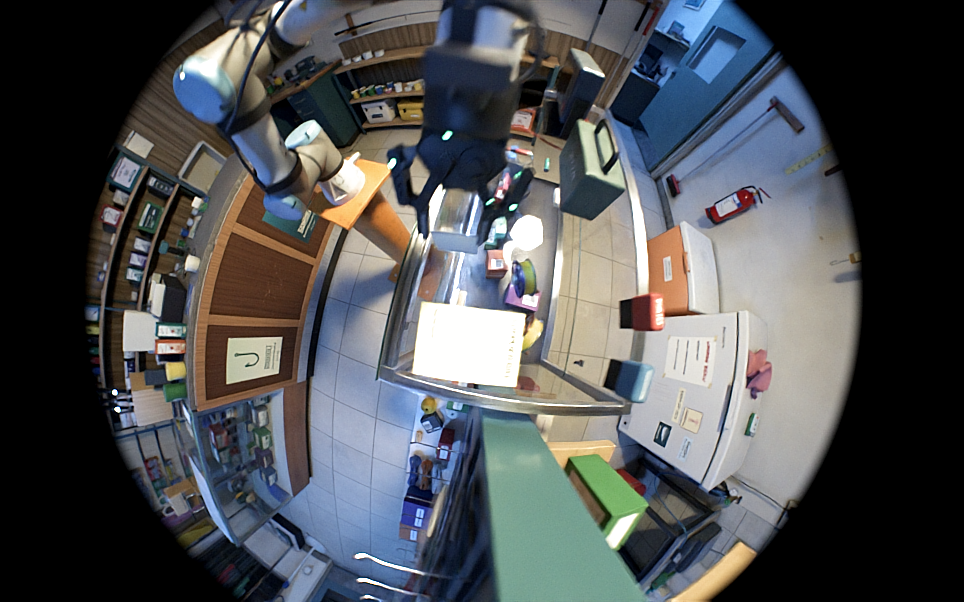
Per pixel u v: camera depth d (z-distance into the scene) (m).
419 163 1.414
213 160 0.588
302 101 0.792
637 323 0.202
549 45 0.646
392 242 0.676
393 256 0.796
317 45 0.540
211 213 0.348
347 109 1.192
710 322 0.549
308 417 1.030
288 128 1.108
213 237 0.339
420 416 0.847
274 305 0.733
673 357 0.751
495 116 0.092
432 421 0.799
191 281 0.292
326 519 0.791
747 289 0.501
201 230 0.336
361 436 1.026
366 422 1.050
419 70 0.996
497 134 0.105
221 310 0.413
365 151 1.470
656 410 0.738
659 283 1.055
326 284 1.180
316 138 0.230
